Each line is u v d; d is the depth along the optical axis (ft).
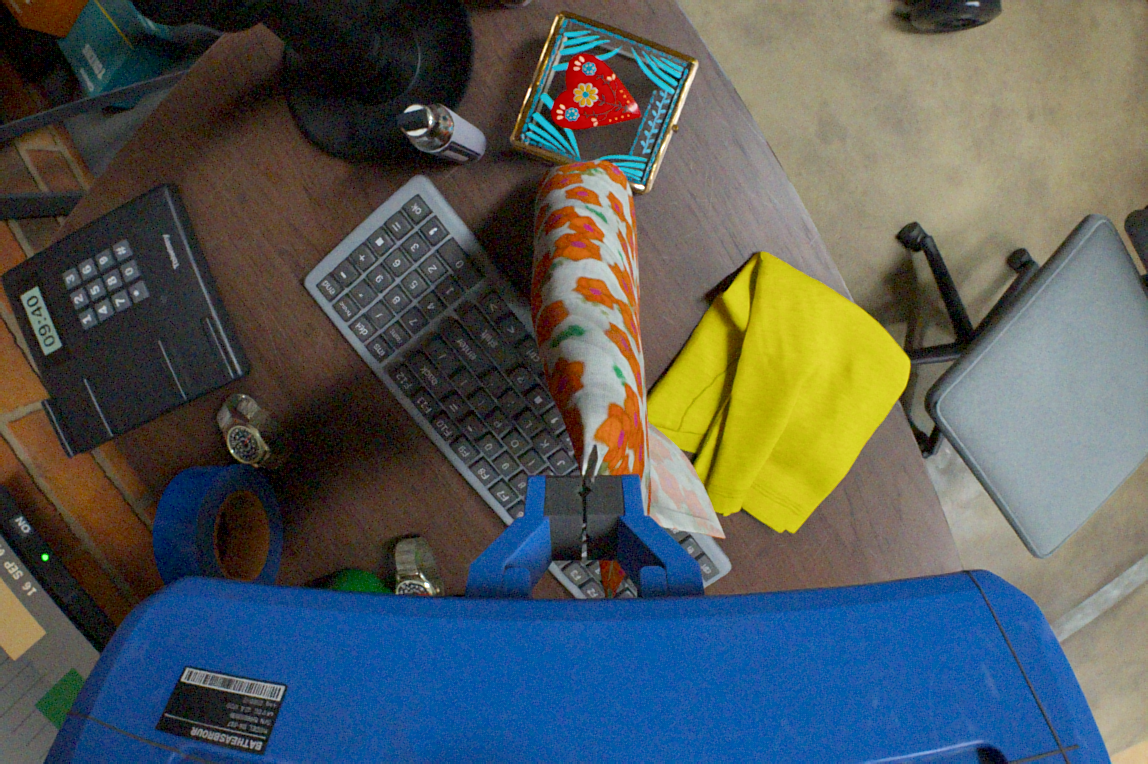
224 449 1.654
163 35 1.791
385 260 1.384
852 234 3.663
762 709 0.280
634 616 0.337
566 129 1.178
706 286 1.441
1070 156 3.353
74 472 1.503
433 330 1.452
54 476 1.428
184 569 1.285
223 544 1.769
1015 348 2.341
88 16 1.660
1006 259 3.629
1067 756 0.225
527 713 0.284
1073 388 2.386
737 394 1.448
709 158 1.345
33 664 0.925
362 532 1.712
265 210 1.426
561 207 0.990
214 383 1.491
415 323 1.427
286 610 0.335
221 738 0.258
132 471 1.723
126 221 1.340
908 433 1.534
